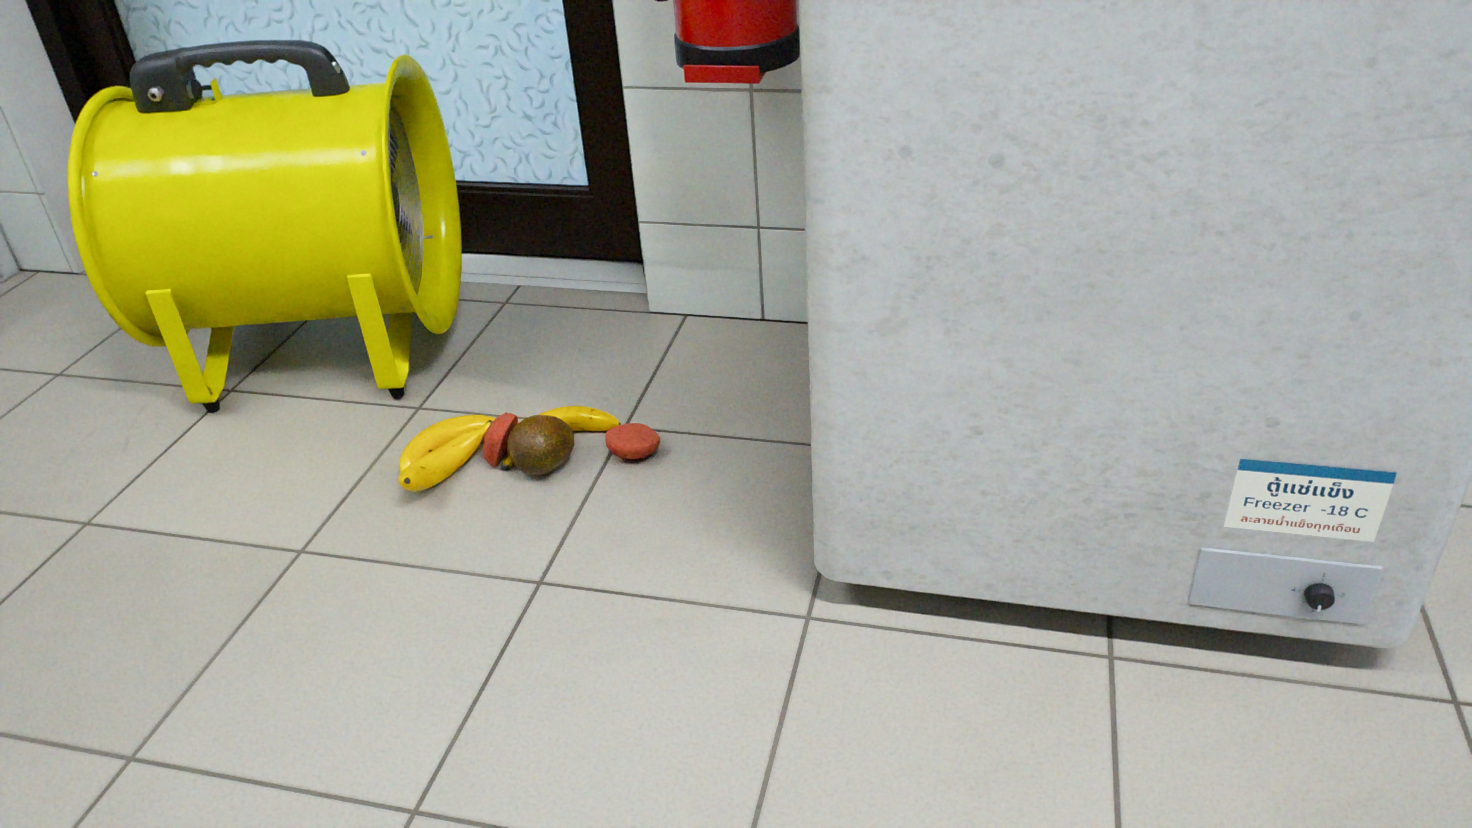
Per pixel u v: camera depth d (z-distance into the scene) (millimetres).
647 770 1021
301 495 1400
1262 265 855
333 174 1401
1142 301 895
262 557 1306
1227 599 1036
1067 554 1055
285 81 1863
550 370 1607
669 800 993
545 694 1104
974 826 952
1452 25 735
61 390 1650
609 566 1253
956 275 922
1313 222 828
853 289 953
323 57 1433
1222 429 942
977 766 1001
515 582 1242
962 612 1159
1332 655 1080
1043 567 1070
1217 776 977
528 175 1850
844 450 1050
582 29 1660
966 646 1120
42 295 1918
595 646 1153
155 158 1408
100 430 1554
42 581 1296
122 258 1421
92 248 1412
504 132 1816
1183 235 857
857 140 878
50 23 1838
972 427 1001
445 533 1320
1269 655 1085
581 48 1677
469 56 1756
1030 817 955
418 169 1695
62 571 1308
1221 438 947
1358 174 802
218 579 1278
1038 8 792
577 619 1187
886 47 833
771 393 1521
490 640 1171
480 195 1865
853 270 943
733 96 1502
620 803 994
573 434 1471
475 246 1925
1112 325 913
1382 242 824
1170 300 889
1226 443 948
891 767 1007
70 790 1045
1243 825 936
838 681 1094
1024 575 1082
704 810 982
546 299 1787
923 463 1037
